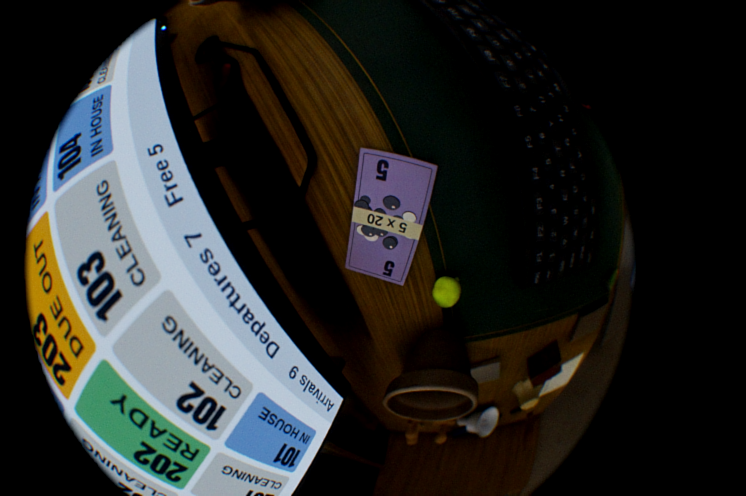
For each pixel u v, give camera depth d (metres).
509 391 0.252
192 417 0.070
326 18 0.083
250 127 0.178
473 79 0.083
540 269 0.122
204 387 0.084
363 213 0.194
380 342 0.295
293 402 0.132
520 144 0.086
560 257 0.104
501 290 0.176
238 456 0.080
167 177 0.084
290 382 0.135
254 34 0.105
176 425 0.060
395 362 0.311
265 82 0.149
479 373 0.239
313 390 0.151
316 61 0.123
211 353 0.094
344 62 0.117
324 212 0.216
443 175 0.149
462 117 0.112
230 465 0.072
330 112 0.154
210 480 0.054
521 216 0.118
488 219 0.150
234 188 0.243
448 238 0.178
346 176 0.186
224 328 0.105
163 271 0.080
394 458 0.454
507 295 0.175
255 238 0.276
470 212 0.155
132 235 0.066
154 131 0.071
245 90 0.159
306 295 0.298
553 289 0.138
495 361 0.219
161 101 0.068
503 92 0.066
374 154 0.159
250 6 0.065
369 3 0.057
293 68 0.133
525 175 0.098
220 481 0.059
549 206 0.093
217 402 0.087
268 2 0.061
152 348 0.066
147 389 0.056
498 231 0.150
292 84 0.145
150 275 0.074
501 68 0.052
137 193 0.068
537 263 0.121
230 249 0.119
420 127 0.134
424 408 0.216
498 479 0.157
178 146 0.088
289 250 0.264
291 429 0.122
